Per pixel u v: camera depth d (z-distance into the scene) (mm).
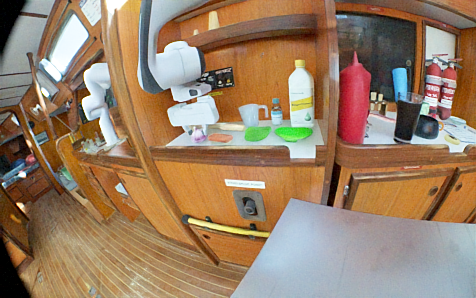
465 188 314
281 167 395
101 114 672
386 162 320
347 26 595
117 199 977
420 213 392
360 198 391
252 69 596
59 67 497
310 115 547
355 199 395
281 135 480
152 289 599
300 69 486
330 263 138
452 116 552
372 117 584
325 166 368
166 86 315
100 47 481
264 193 448
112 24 238
